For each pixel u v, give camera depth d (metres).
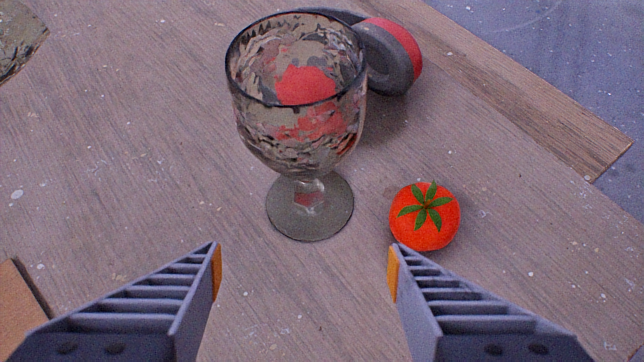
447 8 1.726
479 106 0.478
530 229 0.400
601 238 0.393
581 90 1.482
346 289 0.376
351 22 0.515
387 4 1.026
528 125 0.827
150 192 0.433
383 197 0.422
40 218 0.421
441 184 0.428
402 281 0.164
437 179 0.431
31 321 0.364
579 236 0.394
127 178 0.443
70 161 0.456
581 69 1.533
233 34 0.552
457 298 0.147
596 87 1.487
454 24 0.983
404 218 0.366
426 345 0.132
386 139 0.458
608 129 0.817
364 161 0.444
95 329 0.127
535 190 0.421
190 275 0.152
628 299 0.363
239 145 0.460
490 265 0.383
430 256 0.389
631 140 0.802
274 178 0.437
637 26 1.644
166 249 0.400
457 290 0.147
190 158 0.453
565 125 0.825
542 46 1.599
